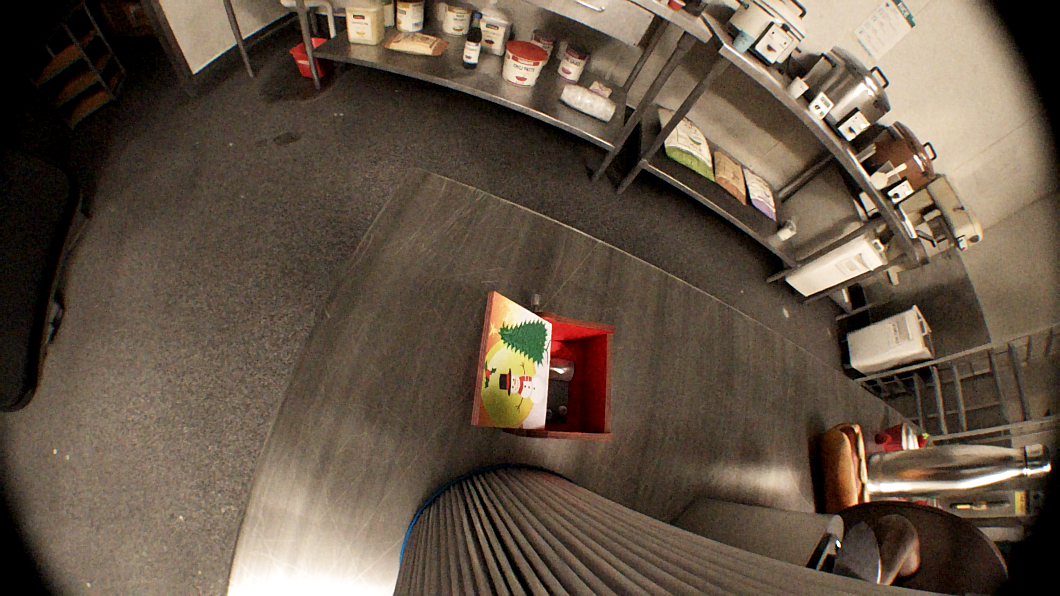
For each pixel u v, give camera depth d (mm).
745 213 1424
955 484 122
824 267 1343
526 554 59
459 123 1417
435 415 163
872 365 1478
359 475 139
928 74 568
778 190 1753
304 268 967
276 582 100
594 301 217
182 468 593
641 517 77
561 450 174
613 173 1578
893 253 1245
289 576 104
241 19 1014
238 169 1006
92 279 611
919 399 1065
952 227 807
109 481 436
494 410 117
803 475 218
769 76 736
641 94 1575
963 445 133
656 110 1553
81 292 571
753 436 216
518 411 129
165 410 632
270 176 1042
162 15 550
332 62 1313
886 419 314
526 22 1351
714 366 228
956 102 539
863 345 1531
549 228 229
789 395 246
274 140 1106
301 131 1161
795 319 1666
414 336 175
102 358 563
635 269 239
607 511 80
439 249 199
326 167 1131
